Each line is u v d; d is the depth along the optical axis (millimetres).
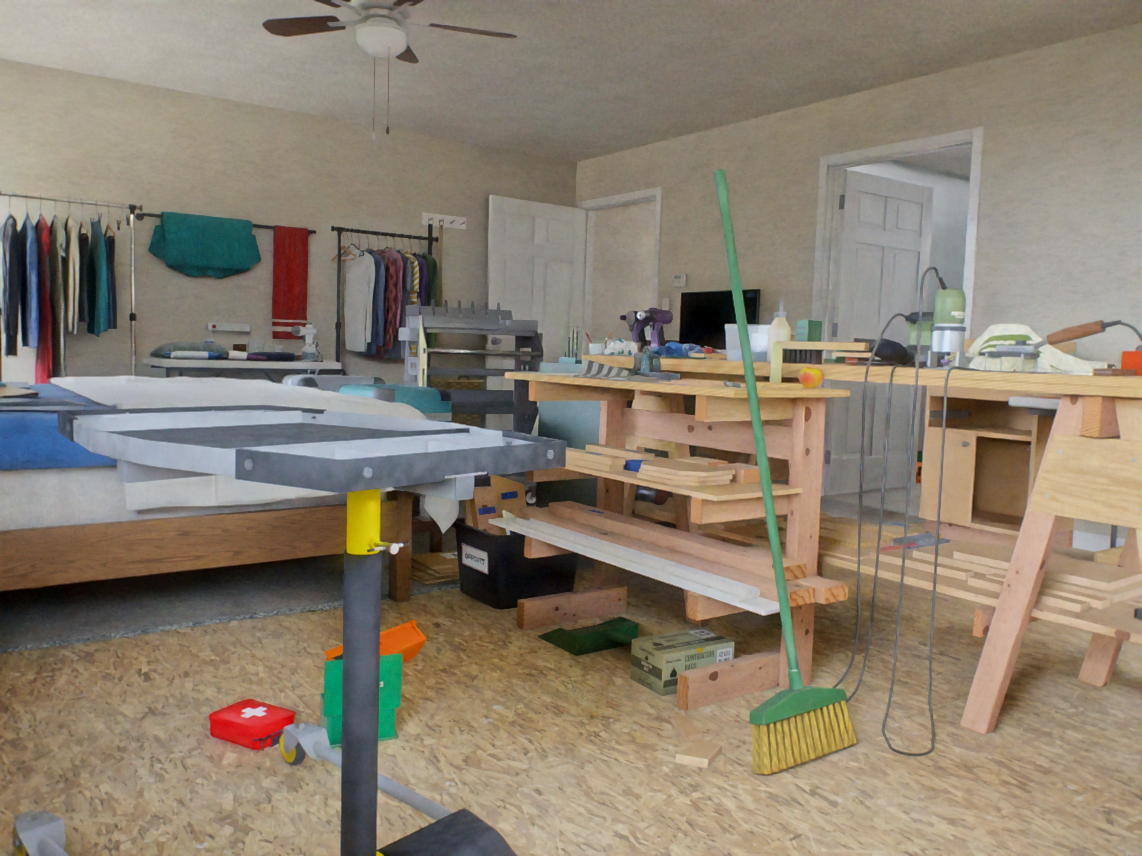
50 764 1865
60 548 2500
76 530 2519
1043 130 4503
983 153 4756
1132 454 1875
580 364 3663
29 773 1825
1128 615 2071
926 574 2404
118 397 2980
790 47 4627
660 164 6799
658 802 1790
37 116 5380
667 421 2873
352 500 1271
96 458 2485
